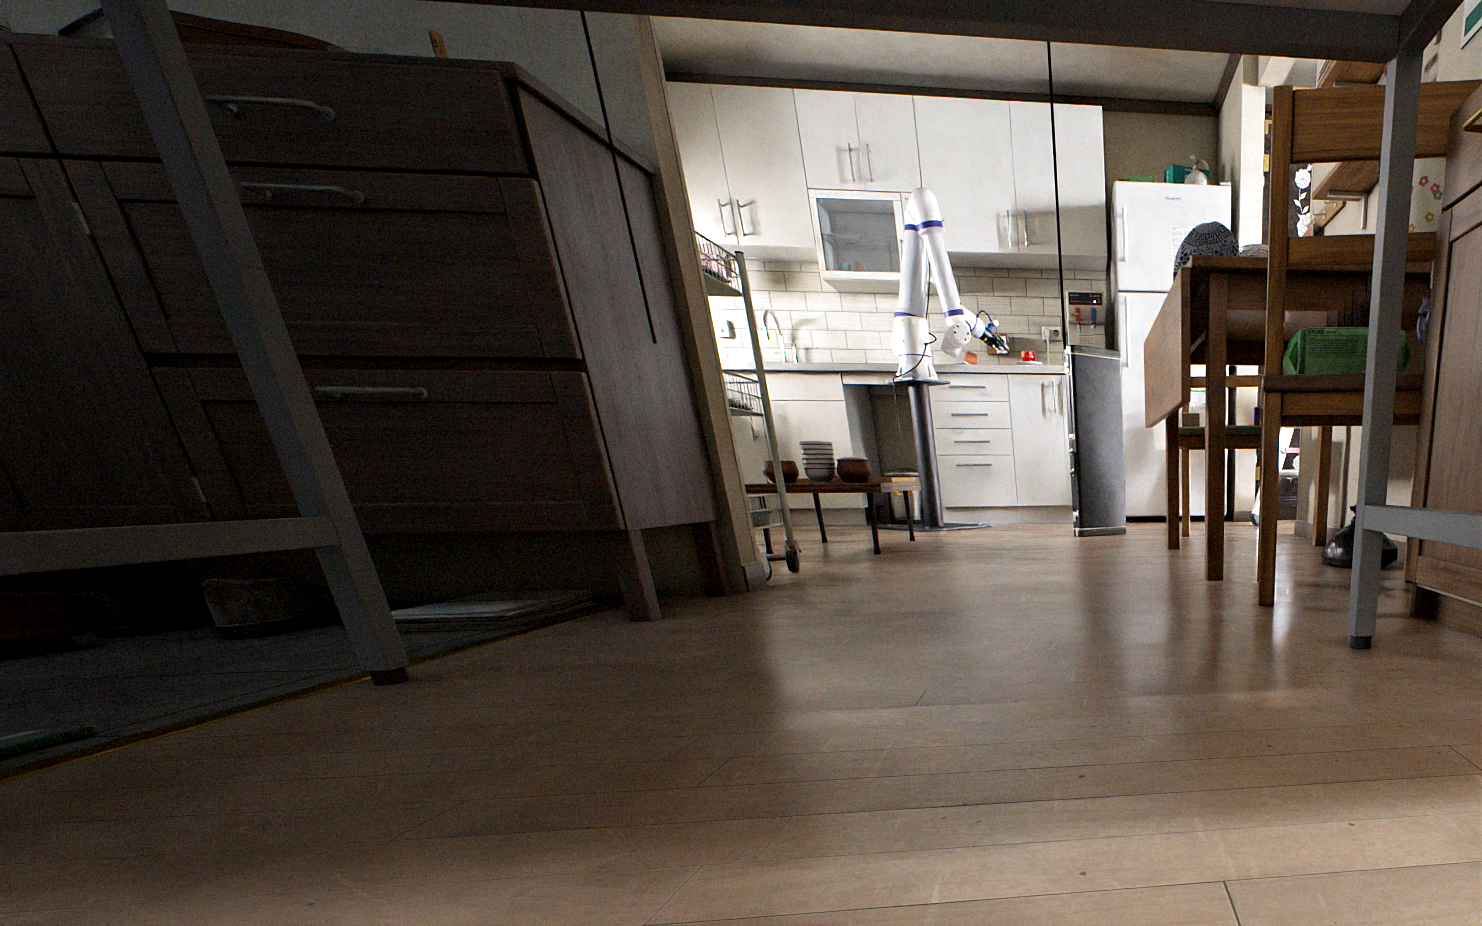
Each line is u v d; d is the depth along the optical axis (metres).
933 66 3.838
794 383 3.967
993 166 3.965
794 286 4.282
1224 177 4.204
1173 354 1.832
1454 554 1.207
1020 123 3.919
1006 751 0.729
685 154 3.773
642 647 1.194
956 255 4.141
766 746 0.747
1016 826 0.572
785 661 1.096
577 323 1.239
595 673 1.035
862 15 0.822
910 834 0.560
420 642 1.243
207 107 1.076
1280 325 1.357
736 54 3.718
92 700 0.922
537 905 0.470
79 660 1.132
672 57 3.740
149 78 0.761
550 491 1.301
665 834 0.563
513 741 0.766
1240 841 0.546
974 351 4.517
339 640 1.263
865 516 4.303
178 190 0.792
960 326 3.756
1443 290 1.188
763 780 0.663
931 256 3.633
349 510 0.932
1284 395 1.407
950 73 3.905
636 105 1.446
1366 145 1.244
